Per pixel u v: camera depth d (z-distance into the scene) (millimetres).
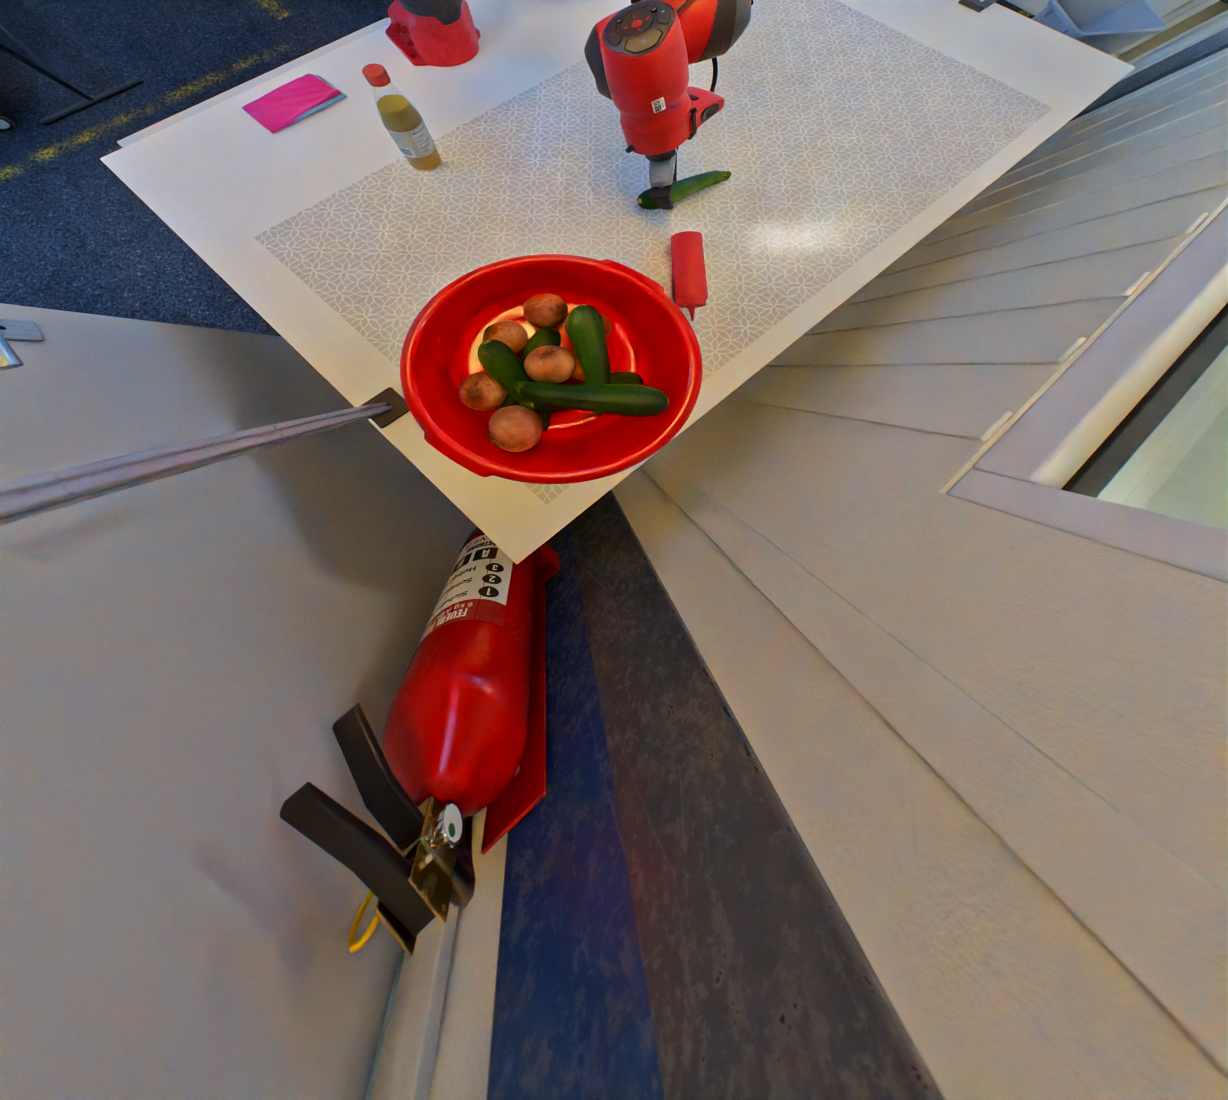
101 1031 202
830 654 306
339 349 597
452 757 321
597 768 337
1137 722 196
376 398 563
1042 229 693
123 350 550
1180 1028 137
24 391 409
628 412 421
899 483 413
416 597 626
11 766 240
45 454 380
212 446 266
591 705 398
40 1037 191
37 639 287
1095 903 162
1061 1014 150
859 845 217
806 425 623
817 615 339
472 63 778
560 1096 200
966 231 914
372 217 667
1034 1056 147
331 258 643
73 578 327
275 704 370
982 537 316
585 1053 207
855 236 661
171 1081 206
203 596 392
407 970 290
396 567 644
